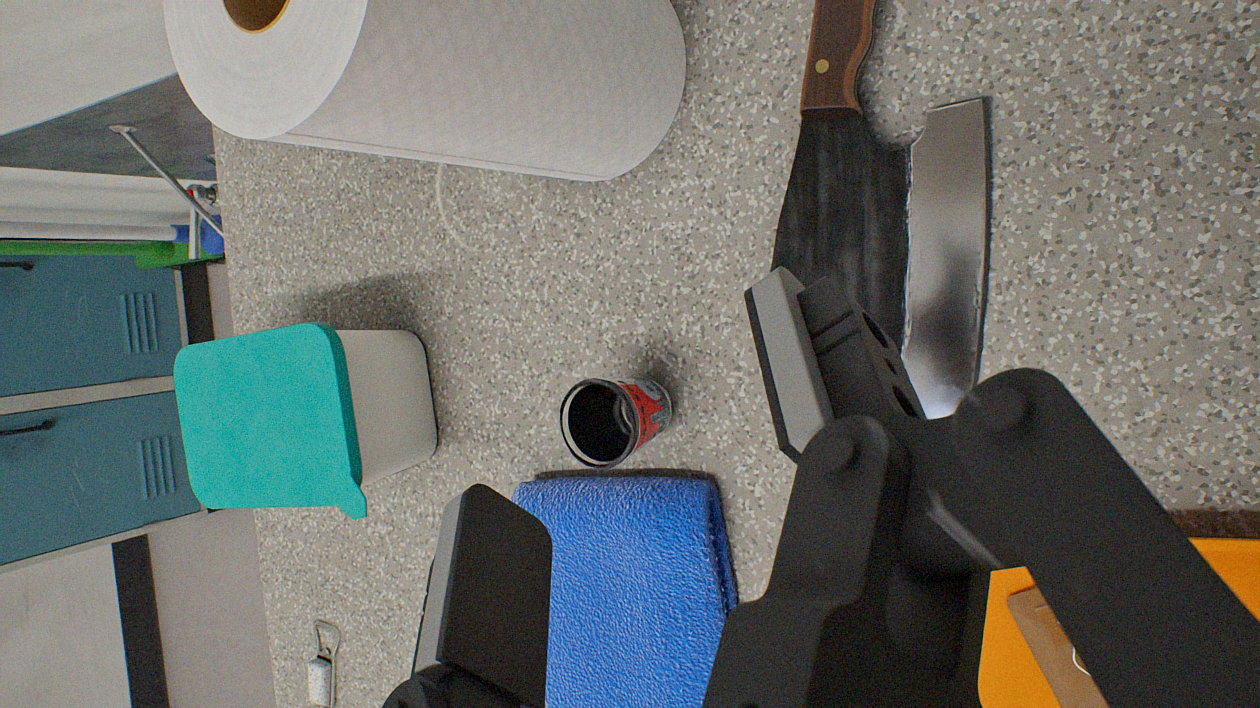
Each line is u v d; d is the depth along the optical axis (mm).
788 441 108
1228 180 367
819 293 128
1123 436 396
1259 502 372
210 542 2323
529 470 575
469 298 587
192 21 347
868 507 92
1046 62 398
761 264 477
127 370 2004
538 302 558
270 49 324
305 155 657
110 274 1978
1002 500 82
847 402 111
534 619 155
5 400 1785
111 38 691
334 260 652
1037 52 399
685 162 495
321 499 547
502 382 580
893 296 434
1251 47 359
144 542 2469
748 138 475
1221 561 379
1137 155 383
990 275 418
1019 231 410
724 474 501
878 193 432
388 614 657
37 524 1827
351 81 312
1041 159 402
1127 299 390
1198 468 382
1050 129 399
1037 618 414
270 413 565
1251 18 358
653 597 506
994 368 421
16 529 1794
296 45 317
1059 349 406
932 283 427
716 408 500
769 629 85
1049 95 398
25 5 615
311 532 694
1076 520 76
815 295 128
